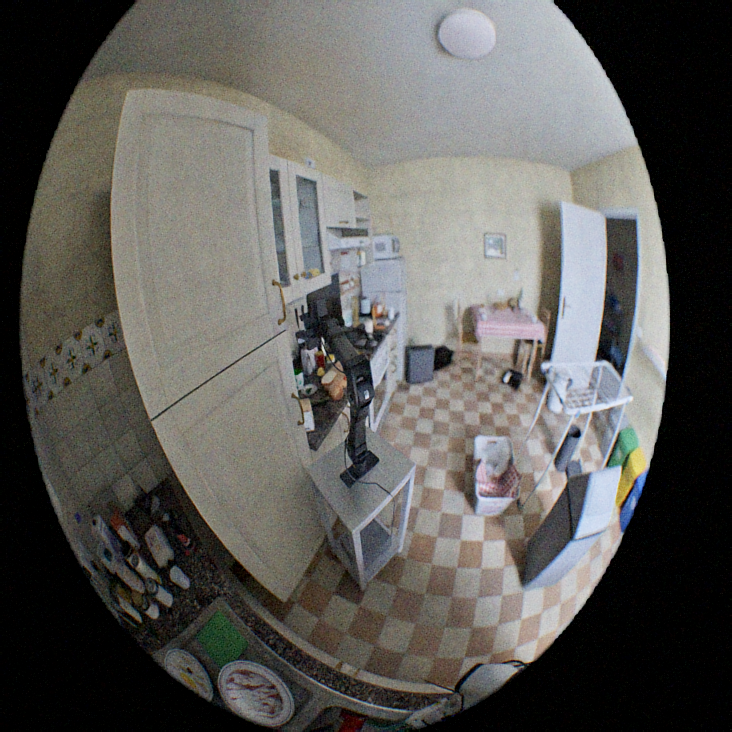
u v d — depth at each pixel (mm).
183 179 384
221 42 475
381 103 1426
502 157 2077
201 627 160
